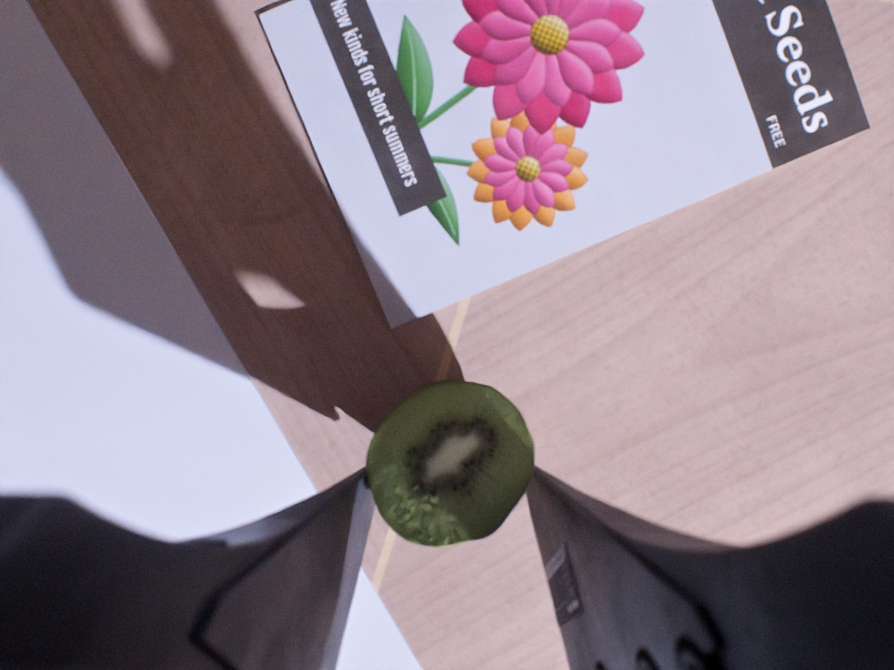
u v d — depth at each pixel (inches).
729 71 5.74
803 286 5.98
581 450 6.12
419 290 5.93
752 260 5.97
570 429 6.11
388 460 4.73
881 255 5.95
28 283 6.02
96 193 5.95
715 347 6.03
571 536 3.52
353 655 6.25
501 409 5.12
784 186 5.92
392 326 5.97
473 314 6.04
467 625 6.26
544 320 6.03
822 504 6.13
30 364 6.08
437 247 5.89
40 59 5.87
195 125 5.94
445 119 5.79
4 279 6.02
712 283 5.99
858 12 5.80
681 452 6.11
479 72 5.76
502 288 6.02
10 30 5.85
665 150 5.80
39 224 5.98
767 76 5.74
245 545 2.21
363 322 6.06
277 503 6.15
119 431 6.11
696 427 6.09
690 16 5.70
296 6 5.77
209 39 5.88
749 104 5.76
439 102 5.78
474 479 4.64
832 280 5.97
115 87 5.92
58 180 5.95
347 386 6.10
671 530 2.73
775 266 5.97
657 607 2.16
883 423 6.06
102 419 6.11
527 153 5.81
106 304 6.03
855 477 6.11
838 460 6.10
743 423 6.08
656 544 2.30
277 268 6.03
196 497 6.15
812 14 5.70
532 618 6.25
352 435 6.14
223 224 6.00
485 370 6.07
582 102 5.76
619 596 2.62
